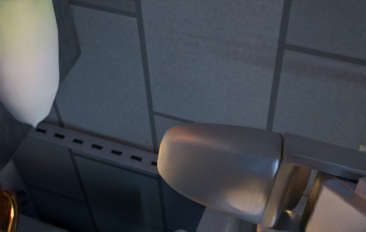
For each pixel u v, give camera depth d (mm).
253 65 755
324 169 138
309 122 800
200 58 785
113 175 1158
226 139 145
